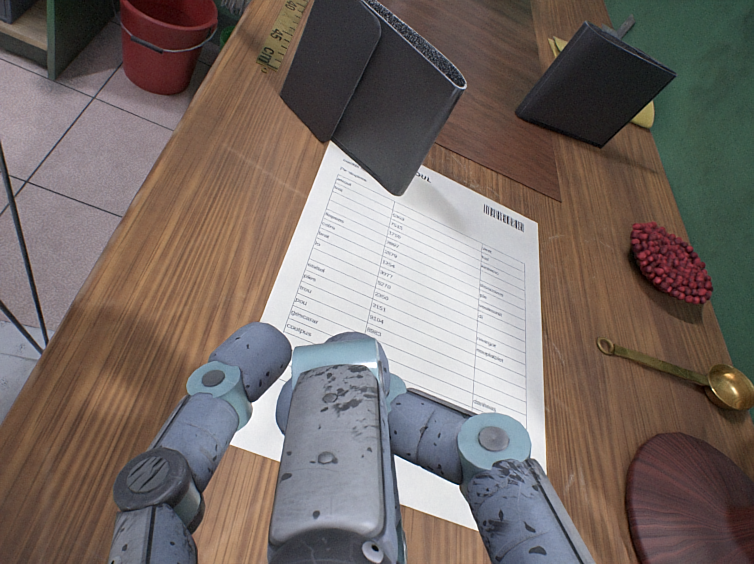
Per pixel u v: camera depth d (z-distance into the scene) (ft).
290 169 1.107
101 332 0.763
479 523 0.336
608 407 1.110
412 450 0.383
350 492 0.217
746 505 1.013
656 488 0.973
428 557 0.780
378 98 1.075
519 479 0.335
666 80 1.563
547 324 1.174
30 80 4.503
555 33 2.193
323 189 1.109
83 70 4.810
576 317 1.229
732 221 1.568
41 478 0.638
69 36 4.557
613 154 1.788
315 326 0.916
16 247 3.672
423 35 1.676
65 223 3.922
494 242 1.250
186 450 0.388
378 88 1.063
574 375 1.120
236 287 0.897
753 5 1.792
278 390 0.823
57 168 4.147
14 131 4.168
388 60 1.017
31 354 2.926
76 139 4.369
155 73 4.808
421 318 1.026
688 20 2.085
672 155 1.902
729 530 0.940
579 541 0.305
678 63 2.050
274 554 0.205
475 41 1.811
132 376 0.748
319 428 0.253
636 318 1.326
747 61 1.731
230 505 0.709
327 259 1.009
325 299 0.956
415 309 1.032
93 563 0.614
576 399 1.084
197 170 1.002
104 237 3.991
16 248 3.668
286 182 1.081
